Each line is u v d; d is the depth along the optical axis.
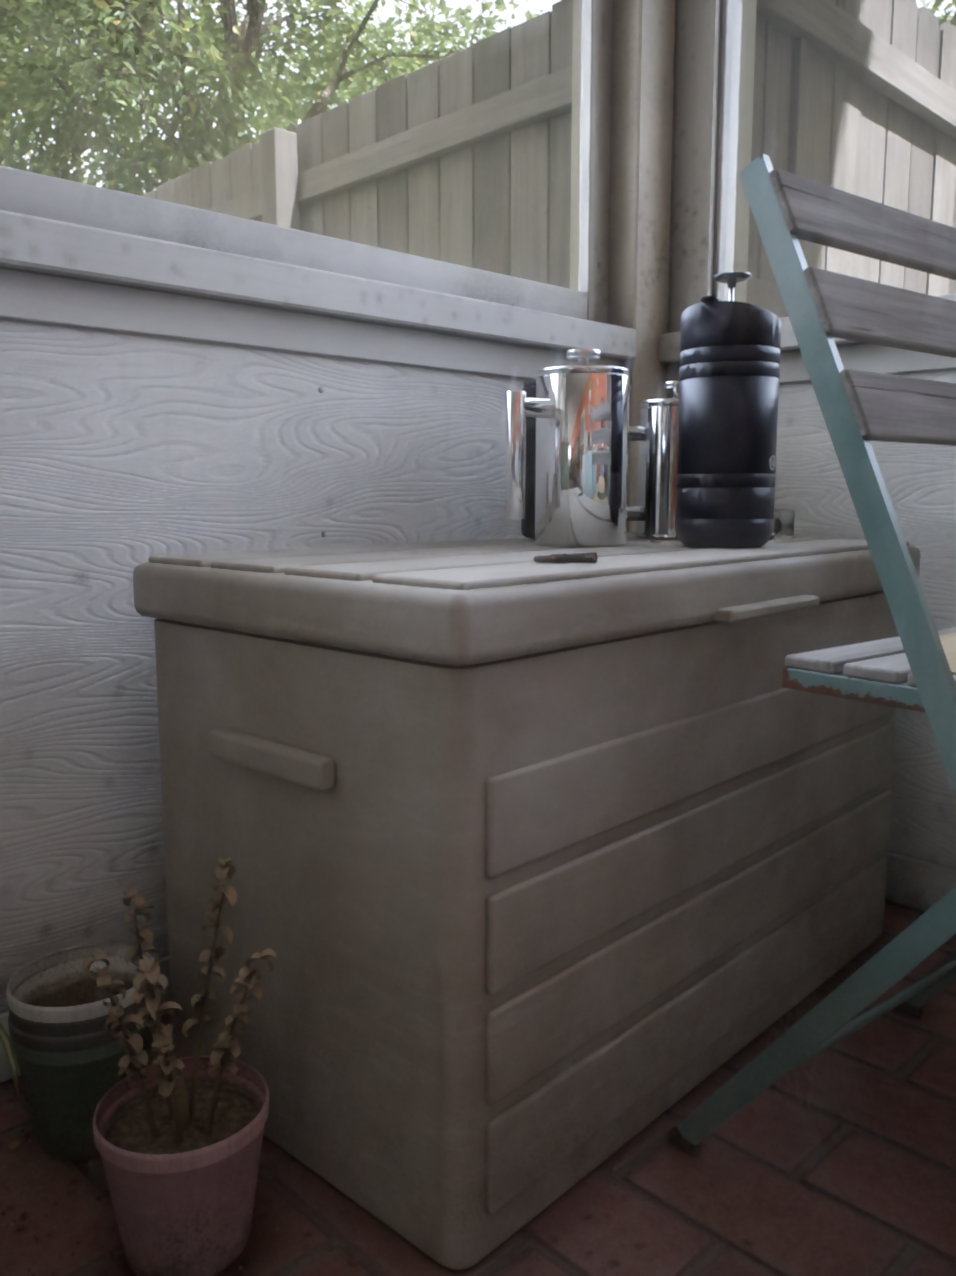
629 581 0.799
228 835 0.899
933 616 1.361
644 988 0.883
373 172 1.291
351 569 0.780
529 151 1.483
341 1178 0.831
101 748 1.040
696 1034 0.960
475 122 1.404
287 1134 0.881
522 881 0.751
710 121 1.530
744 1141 0.906
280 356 1.144
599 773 0.803
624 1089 0.874
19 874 0.993
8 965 0.994
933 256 0.842
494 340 1.365
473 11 1.382
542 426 1.111
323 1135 0.843
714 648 0.930
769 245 0.735
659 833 0.878
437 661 0.679
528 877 0.758
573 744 0.784
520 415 1.064
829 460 1.445
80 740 1.023
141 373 1.031
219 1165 0.724
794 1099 0.972
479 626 0.671
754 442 1.052
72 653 1.009
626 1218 0.809
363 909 0.776
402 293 1.220
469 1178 0.742
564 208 1.547
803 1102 0.967
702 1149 0.895
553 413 1.095
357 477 1.236
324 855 0.803
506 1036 0.746
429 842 0.716
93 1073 0.859
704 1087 0.989
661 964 0.901
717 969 0.987
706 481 1.065
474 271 1.376
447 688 0.691
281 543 1.169
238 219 1.120
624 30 1.512
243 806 0.877
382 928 0.762
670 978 0.915
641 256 1.544
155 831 1.092
